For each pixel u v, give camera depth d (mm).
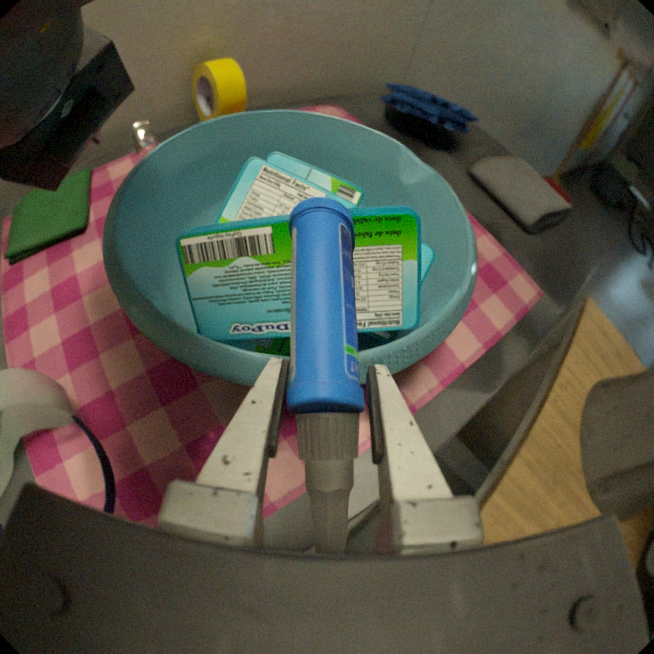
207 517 54
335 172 380
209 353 181
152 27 329
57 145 146
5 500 192
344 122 335
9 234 327
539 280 470
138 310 185
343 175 379
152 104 458
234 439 74
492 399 1380
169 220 312
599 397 375
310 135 349
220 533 52
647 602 677
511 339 399
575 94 1334
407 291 210
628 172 2420
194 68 447
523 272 468
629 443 289
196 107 505
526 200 512
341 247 101
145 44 349
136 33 321
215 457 68
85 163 431
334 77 639
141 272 233
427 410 333
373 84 714
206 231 194
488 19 632
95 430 259
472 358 372
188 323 310
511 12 622
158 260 295
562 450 356
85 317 309
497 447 1271
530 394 1428
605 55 1066
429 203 321
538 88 1100
